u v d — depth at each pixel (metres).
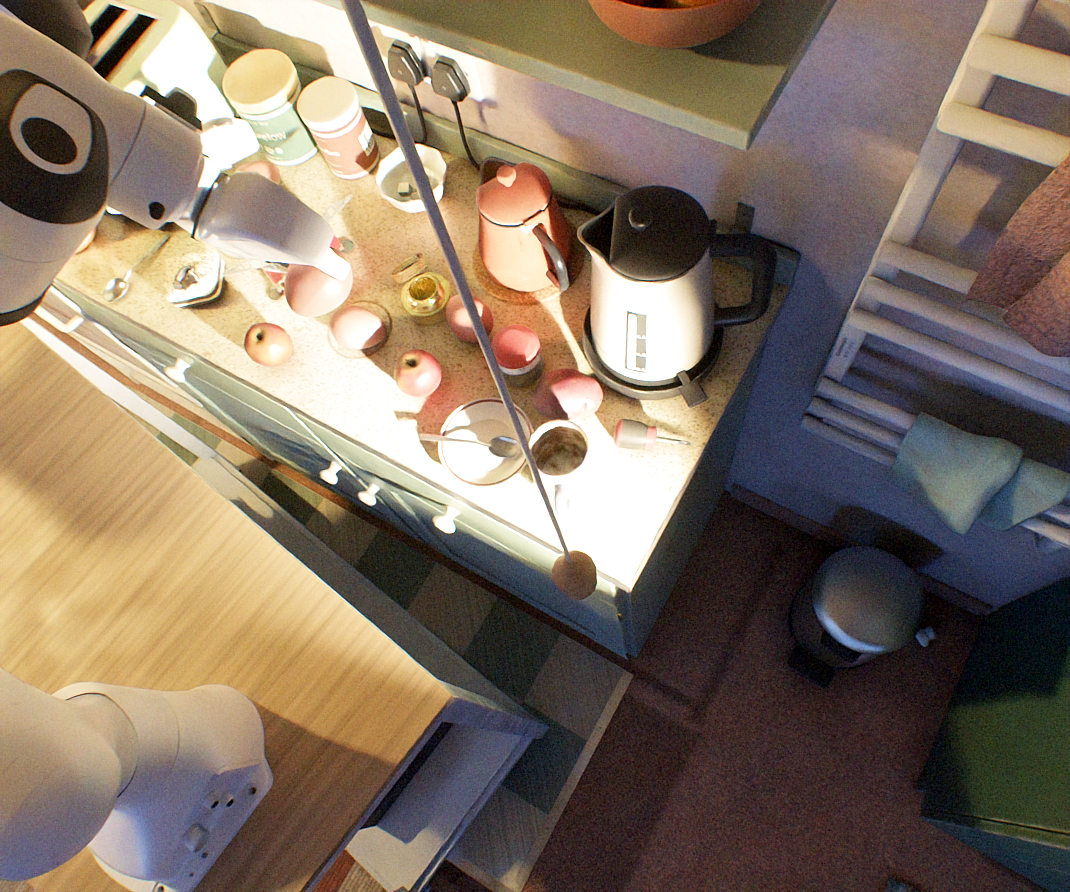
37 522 0.991
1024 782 1.141
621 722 1.707
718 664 1.726
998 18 0.547
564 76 0.649
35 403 1.058
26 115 0.485
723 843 1.599
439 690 0.856
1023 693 1.292
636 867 1.602
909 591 1.444
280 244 0.605
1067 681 1.164
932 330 0.982
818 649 1.601
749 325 1.016
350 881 1.653
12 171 0.474
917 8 0.646
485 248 1.025
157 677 0.900
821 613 1.463
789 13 0.636
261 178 0.594
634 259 0.801
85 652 0.921
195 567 0.943
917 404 1.140
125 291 1.151
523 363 0.970
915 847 1.556
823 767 1.627
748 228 0.992
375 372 1.058
